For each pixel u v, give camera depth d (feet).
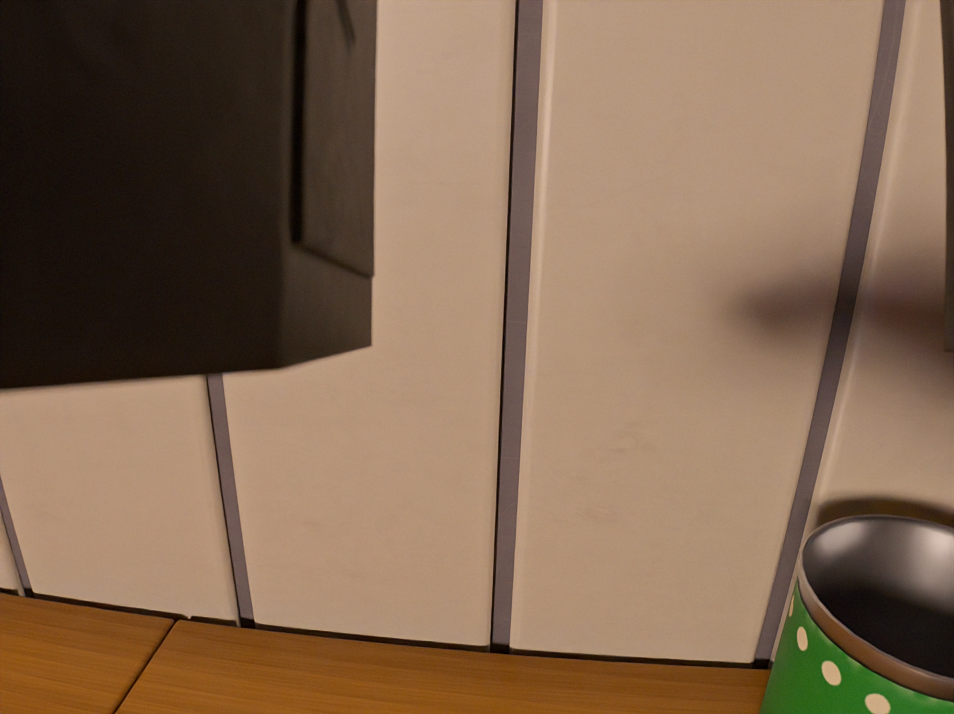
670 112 0.733
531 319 0.832
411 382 0.872
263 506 0.957
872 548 0.738
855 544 0.735
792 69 0.706
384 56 0.737
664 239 0.783
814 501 0.894
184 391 0.903
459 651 0.984
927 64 0.689
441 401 0.878
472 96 0.746
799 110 0.720
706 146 0.743
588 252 0.795
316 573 0.991
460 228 0.798
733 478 0.882
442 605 0.992
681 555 0.929
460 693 0.911
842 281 0.799
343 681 0.922
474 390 0.869
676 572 0.940
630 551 0.933
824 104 0.715
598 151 0.754
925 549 0.722
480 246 0.804
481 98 0.746
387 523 0.950
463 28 0.721
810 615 0.617
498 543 0.966
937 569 0.720
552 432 0.879
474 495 0.922
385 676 0.934
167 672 0.915
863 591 0.760
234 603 1.035
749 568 0.929
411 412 0.887
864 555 0.742
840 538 0.724
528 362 0.852
